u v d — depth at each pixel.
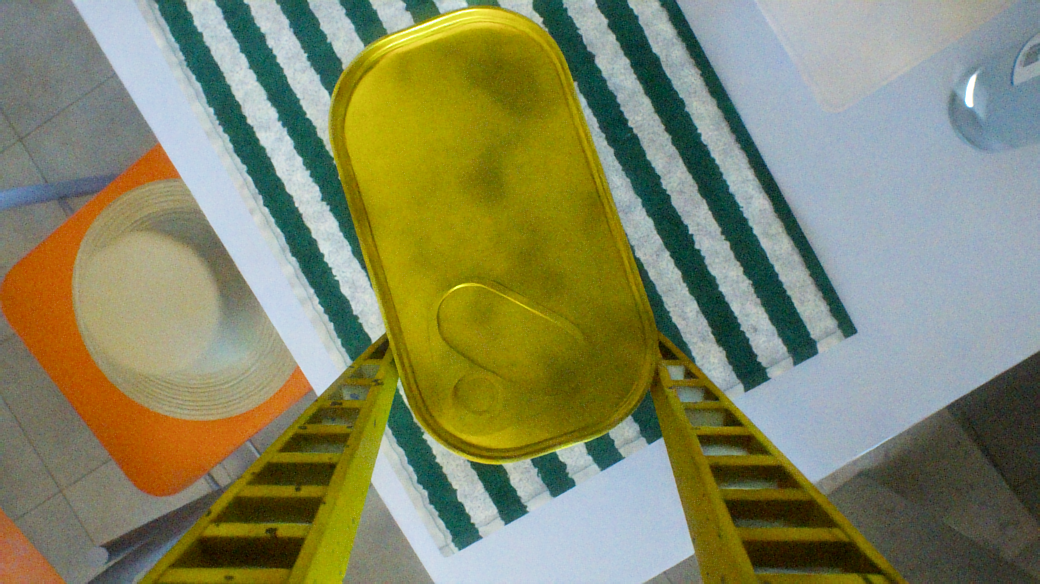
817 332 0.450
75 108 1.237
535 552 0.470
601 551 0.467
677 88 0.449
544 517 0.469
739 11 0.449
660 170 0.452
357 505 0.117
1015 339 0.447
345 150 0.155
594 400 0.144
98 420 0.799
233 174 0.468
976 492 1.161
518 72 0.151
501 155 0.150
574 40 0.452
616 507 0.466
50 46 1.235
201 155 0.473
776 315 0.451
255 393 0.783
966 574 0.820
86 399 0.799
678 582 1.207
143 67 0.473
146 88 0.473
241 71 0.465
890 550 0.949
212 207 0.474
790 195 0.452
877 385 0.453
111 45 0.474
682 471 0.120
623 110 0.451
